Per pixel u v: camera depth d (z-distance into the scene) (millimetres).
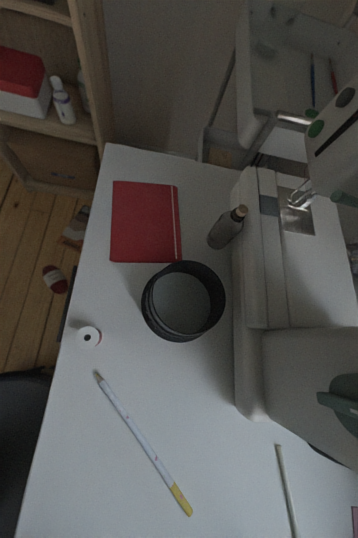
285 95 497
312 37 574
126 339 295
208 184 410
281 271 295
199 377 300
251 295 277
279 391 238
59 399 259
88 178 1013
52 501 232
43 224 1079
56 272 953
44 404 649
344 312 292
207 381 301
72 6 478
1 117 742
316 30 562
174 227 362
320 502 286
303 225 325
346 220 460
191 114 965
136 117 992
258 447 289
